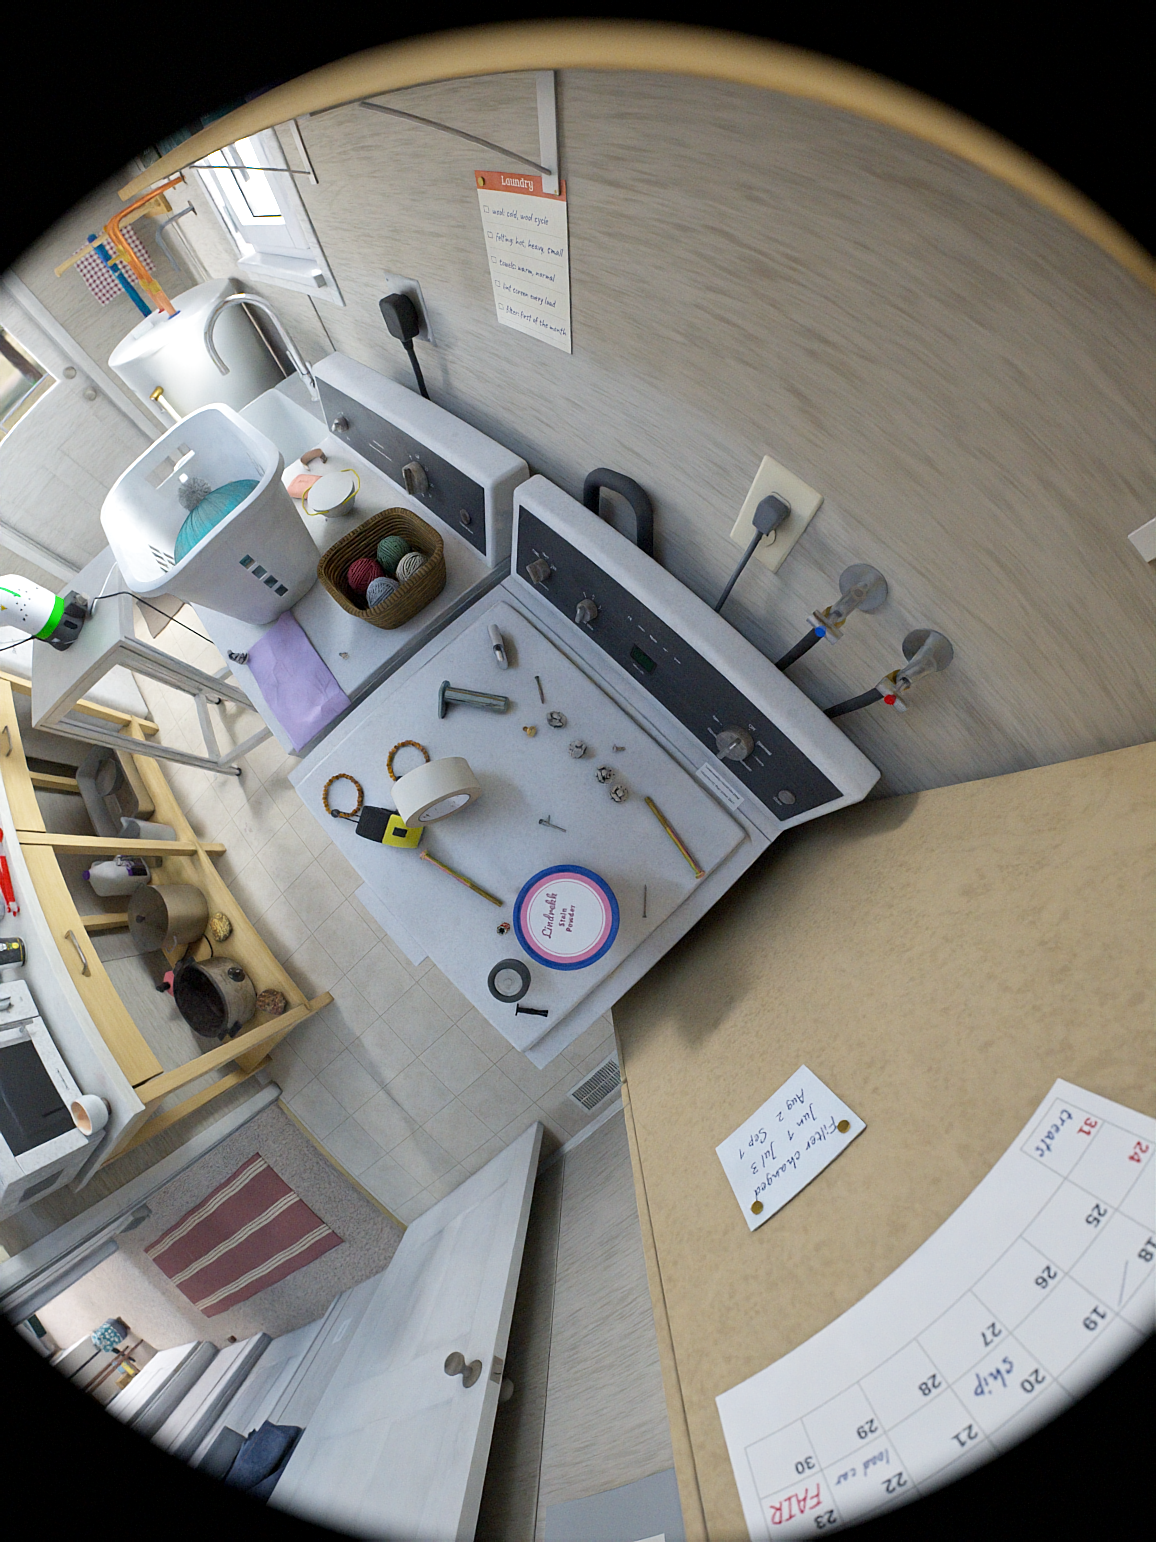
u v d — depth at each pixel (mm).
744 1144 270
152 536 552
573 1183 1111
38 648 741
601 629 604
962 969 243
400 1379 497
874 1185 171
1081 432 132
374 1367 566
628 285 263
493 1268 745
